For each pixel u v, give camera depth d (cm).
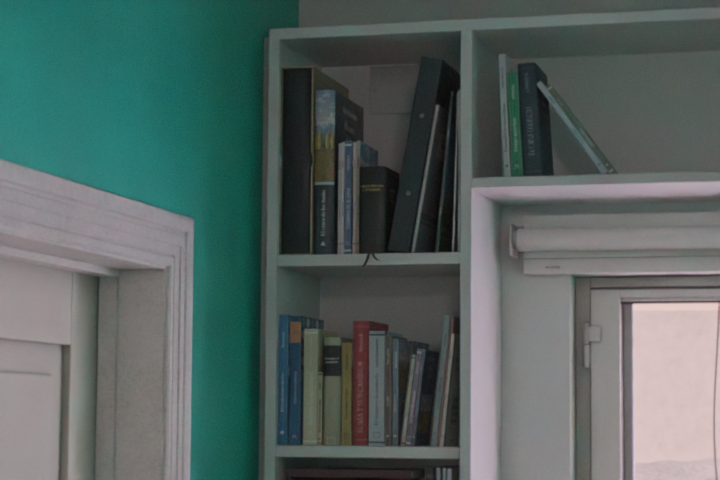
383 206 326.0
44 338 272.4
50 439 275.1
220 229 315.9
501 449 344.3
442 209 324.1
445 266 327.3
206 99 310.3
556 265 341.1
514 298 346.3
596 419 345.3
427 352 324.4
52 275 275.5
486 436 330.7
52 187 246.5
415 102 326.7
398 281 352.1
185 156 300.1
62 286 278.9
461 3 354.4
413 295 351.0
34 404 270.0
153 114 286.7
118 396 290.3
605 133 344.4
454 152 329.6
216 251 313.8
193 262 302.8
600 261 339.1
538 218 343.5
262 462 333.2
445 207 326.2
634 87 343.7
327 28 331.4
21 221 238.9
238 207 325.3
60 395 280.6
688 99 340.9
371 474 322.3
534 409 343.4
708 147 339.1
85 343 286.8
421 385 322.7
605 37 329.6
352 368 326.8
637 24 318.6
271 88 333.1
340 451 323.6
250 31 333.5
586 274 345.1
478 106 328.9
